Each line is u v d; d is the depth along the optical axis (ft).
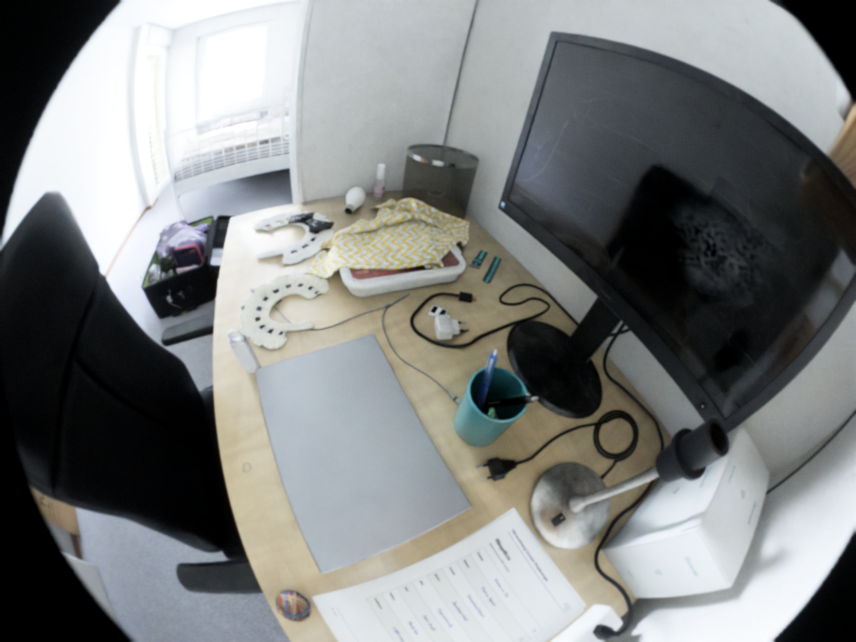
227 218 5.143
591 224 1.238
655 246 0.981
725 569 0.364
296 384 1.253
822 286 0.337
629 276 1.133
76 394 0.359
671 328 0.994
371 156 2.698
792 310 0.480
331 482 0.986
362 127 2.402
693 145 0.678
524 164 1.480
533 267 2.425
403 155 2.872
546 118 1.233
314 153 2.347
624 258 1.133
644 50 0.624
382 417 1.247
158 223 5.638
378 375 1.397
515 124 2.079
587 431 1.438
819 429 0.462
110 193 3.373
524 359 1.674
